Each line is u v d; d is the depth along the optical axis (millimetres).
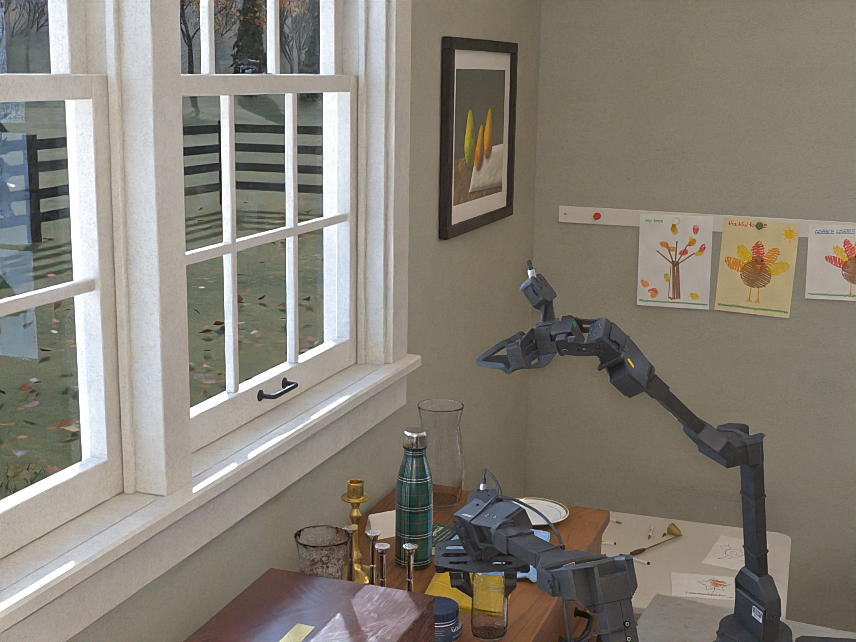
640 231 3507
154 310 1681
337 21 2393
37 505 1565
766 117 3325
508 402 3528
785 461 3492
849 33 3206
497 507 1716
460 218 2912
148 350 1698
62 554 1529
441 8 2691
